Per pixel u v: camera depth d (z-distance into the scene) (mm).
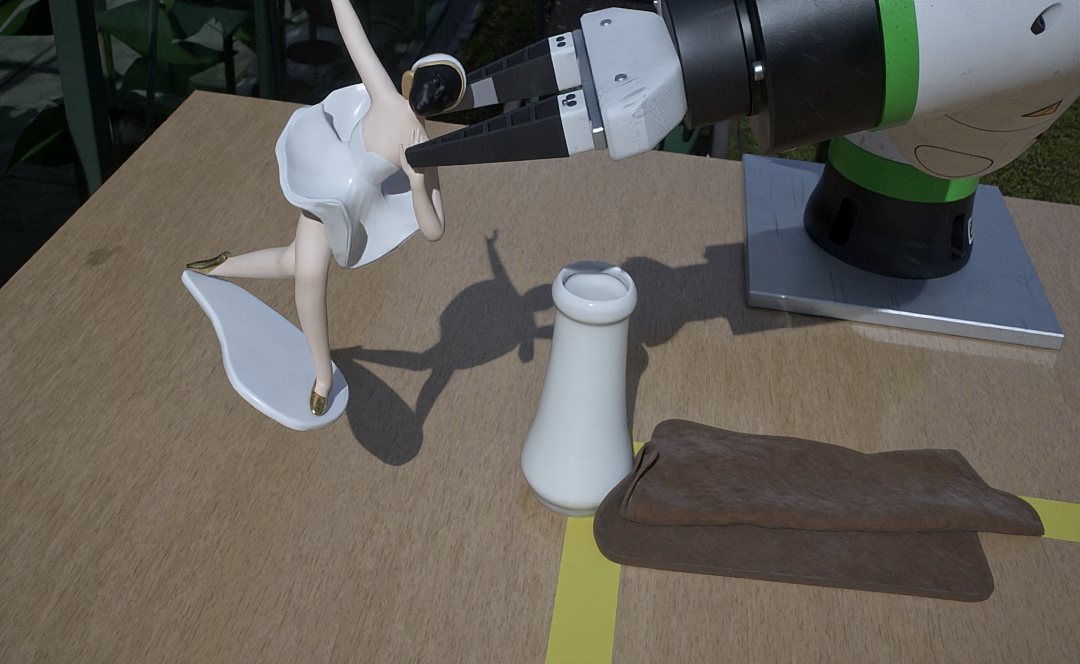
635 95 489
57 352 850
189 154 1128
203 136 1163
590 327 675
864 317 956
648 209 1100
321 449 781
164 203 1045
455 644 652
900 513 749
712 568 712
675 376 879
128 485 740
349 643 647
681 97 509
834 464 792
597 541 706
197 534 708
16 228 2495
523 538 725
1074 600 714
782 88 491
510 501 752
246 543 705
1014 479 806
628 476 728
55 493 729
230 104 1231
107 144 1320
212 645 639
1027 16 477
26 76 3159
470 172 1138
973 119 573
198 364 850
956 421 857
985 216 1103
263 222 1029
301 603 669
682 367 890
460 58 3478
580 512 734
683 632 671
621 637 664
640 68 507
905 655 668
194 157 1123
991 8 475
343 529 721
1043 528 757
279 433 792
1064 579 728
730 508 740
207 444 778
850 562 725
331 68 3086
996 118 563
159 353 858
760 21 482
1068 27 481
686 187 1144
